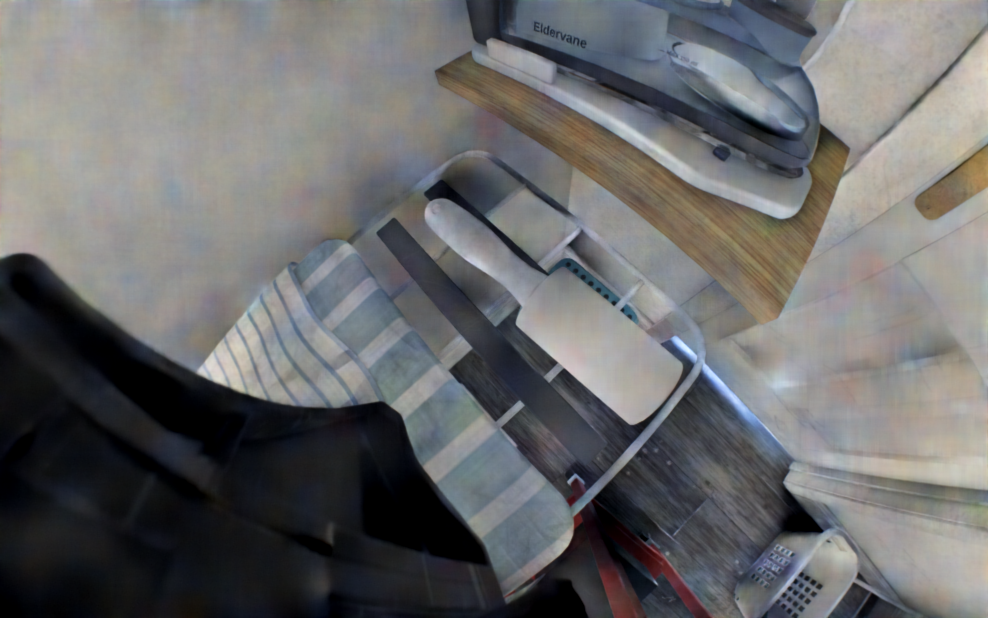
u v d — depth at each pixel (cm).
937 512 23.7
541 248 91.8
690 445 89.7
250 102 17.6
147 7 7.4
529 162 54.3
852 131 18.9
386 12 19.8
